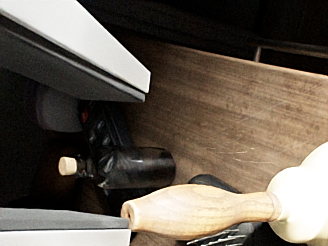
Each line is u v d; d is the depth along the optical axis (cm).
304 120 31.2
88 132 50.8
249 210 22.0
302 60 138.0
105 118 47.4
